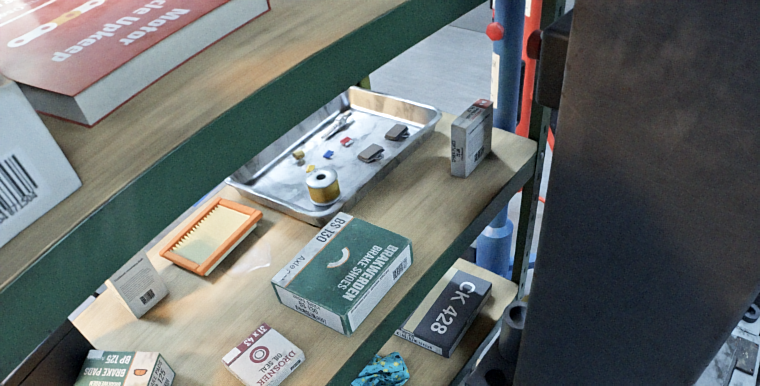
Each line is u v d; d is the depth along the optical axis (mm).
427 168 830
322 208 790
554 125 2207
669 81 345
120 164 295
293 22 389
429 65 2720
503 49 1060
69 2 404
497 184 801
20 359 272
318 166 841
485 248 1596
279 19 395
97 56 333
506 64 1090
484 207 775
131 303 675
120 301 701
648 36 328
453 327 1082
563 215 510
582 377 699
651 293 517
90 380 588
